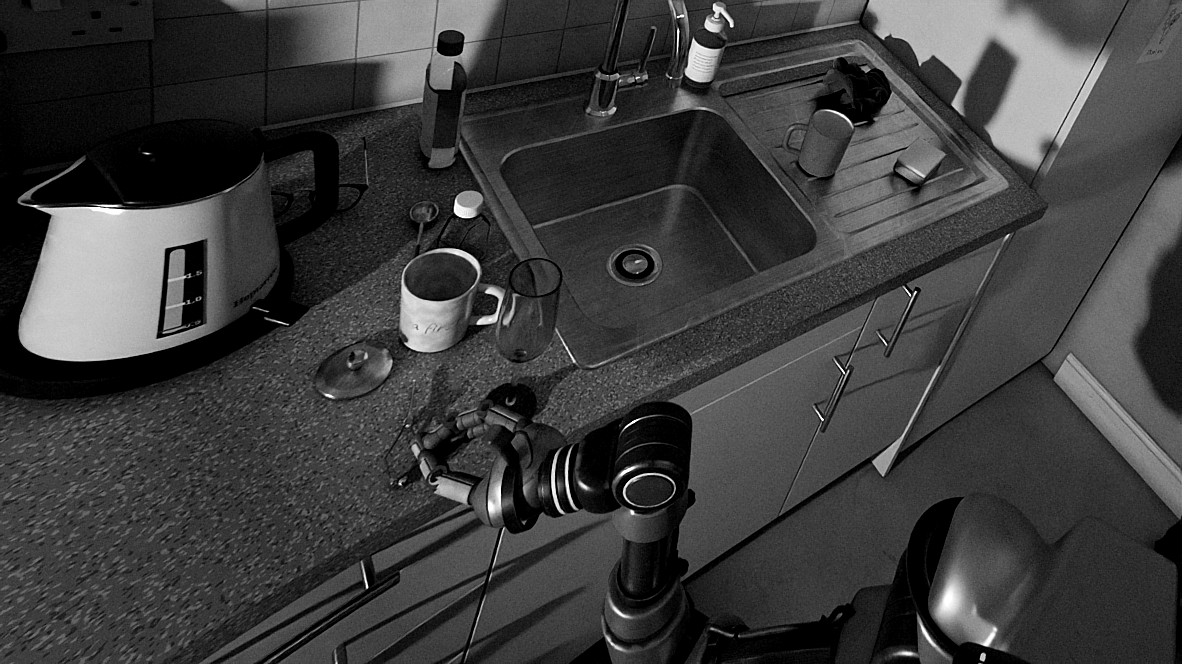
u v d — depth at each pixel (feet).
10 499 2.988
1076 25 5.398
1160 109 6.466
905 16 6.430
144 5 3.572
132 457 3.074
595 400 3.596
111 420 3.142
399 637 3.749
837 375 5.289
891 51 6.577
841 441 5.986
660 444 2.897
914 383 6.310
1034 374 8.404
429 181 4.212
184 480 3.044
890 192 5.238
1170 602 2.652
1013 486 7.359
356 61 4.260
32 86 3.585
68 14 3.472
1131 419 7.894
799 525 6.514
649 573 3.127
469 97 4.743
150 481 3.034
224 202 3.084
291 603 3.191
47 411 3.148
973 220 5.262
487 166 4.388
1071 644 2.455
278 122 4.191
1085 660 2.436
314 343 3.442
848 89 5.673
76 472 3.038
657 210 5.265
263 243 3.310
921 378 6.350
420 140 4.262
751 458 5.141
